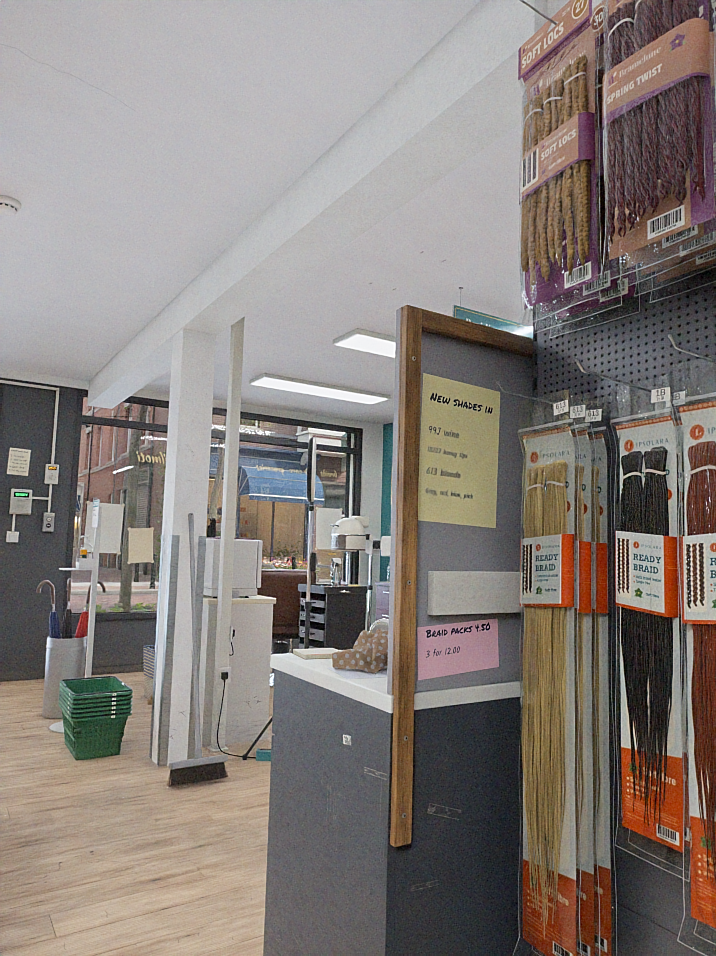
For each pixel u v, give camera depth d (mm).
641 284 1167
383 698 1206
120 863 2329
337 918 1278
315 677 1418
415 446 1233
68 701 3464
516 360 1416
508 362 1403
